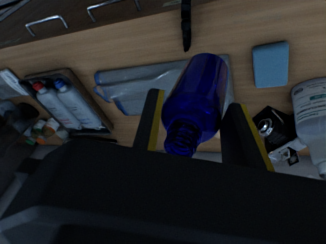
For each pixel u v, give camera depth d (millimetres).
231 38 451
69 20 634
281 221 57
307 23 396
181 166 65
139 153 66
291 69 471
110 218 51
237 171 66
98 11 603
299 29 406
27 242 63
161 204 55
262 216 57
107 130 816
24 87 712
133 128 797
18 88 766
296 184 66
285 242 53
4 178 982
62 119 771
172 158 66
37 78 657
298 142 515
